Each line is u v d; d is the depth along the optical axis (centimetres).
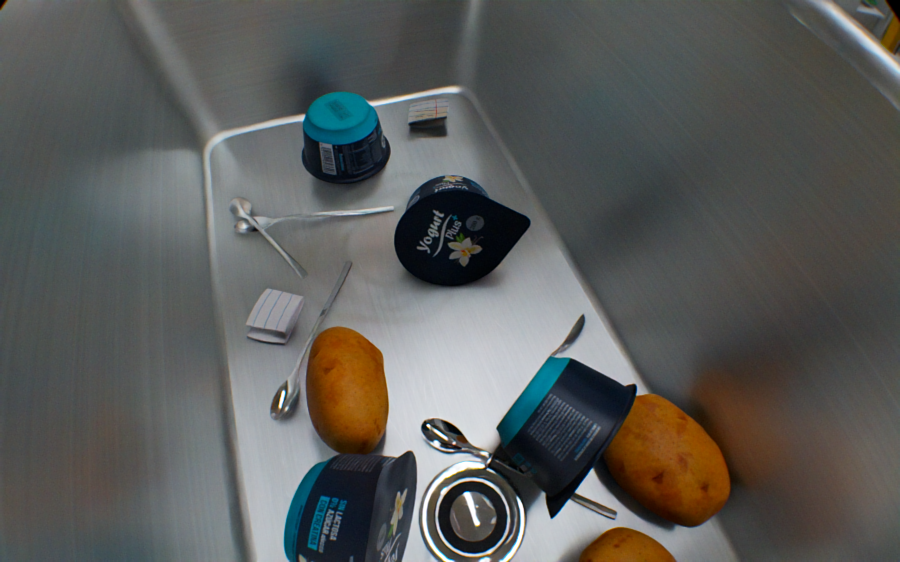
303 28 48.9
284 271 44.7
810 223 23.4
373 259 45.8
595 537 33.3
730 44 25.3
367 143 49.0
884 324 20.4
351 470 27.5
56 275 22.0
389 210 48.8
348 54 52.9
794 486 27.0
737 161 26.9
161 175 39.4
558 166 45.5
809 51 21.0
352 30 50.9
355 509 25.2
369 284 44.3
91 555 17.9
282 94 53.9
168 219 38.3
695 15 26.9
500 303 43.7
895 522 20.3
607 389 29.5
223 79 50.0
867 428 22.0
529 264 46.2
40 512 16.0
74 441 19.6
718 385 32.0
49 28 25.9
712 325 31.6
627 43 33.1
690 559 32.5
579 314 43.3
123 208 31.1
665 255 34.6
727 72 26.0
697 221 31.0
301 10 47.3
